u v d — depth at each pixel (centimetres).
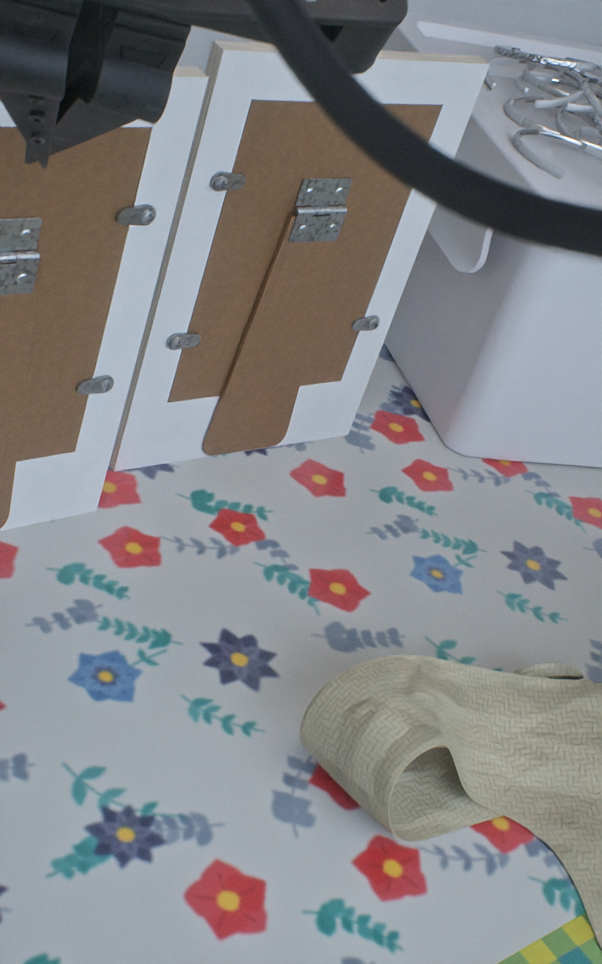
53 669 58.6
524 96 83.6
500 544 75.8
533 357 77.7
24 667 58.3
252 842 54.5
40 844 51.6
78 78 38.9
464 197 19.3
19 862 50.8
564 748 62.2
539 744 62.2
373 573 70.4
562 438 82.6
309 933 52.0
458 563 73.3
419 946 53.1
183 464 72.9
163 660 61.0
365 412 82.6
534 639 70.0
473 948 53.8
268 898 52.7
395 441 81.0
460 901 55.4
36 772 54.1
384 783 53.8
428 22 88.3
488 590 72.2
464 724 60.2
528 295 74.9
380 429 81.6
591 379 79.9
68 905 49.9
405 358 86.9
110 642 60.9
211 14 33.9
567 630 71.5
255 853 54.2
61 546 64.9
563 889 57.5
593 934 56.3
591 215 18.4
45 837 51.9
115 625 61.8
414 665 59.1
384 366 87.7
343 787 56.6
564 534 78.5
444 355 82.2
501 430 80.9
